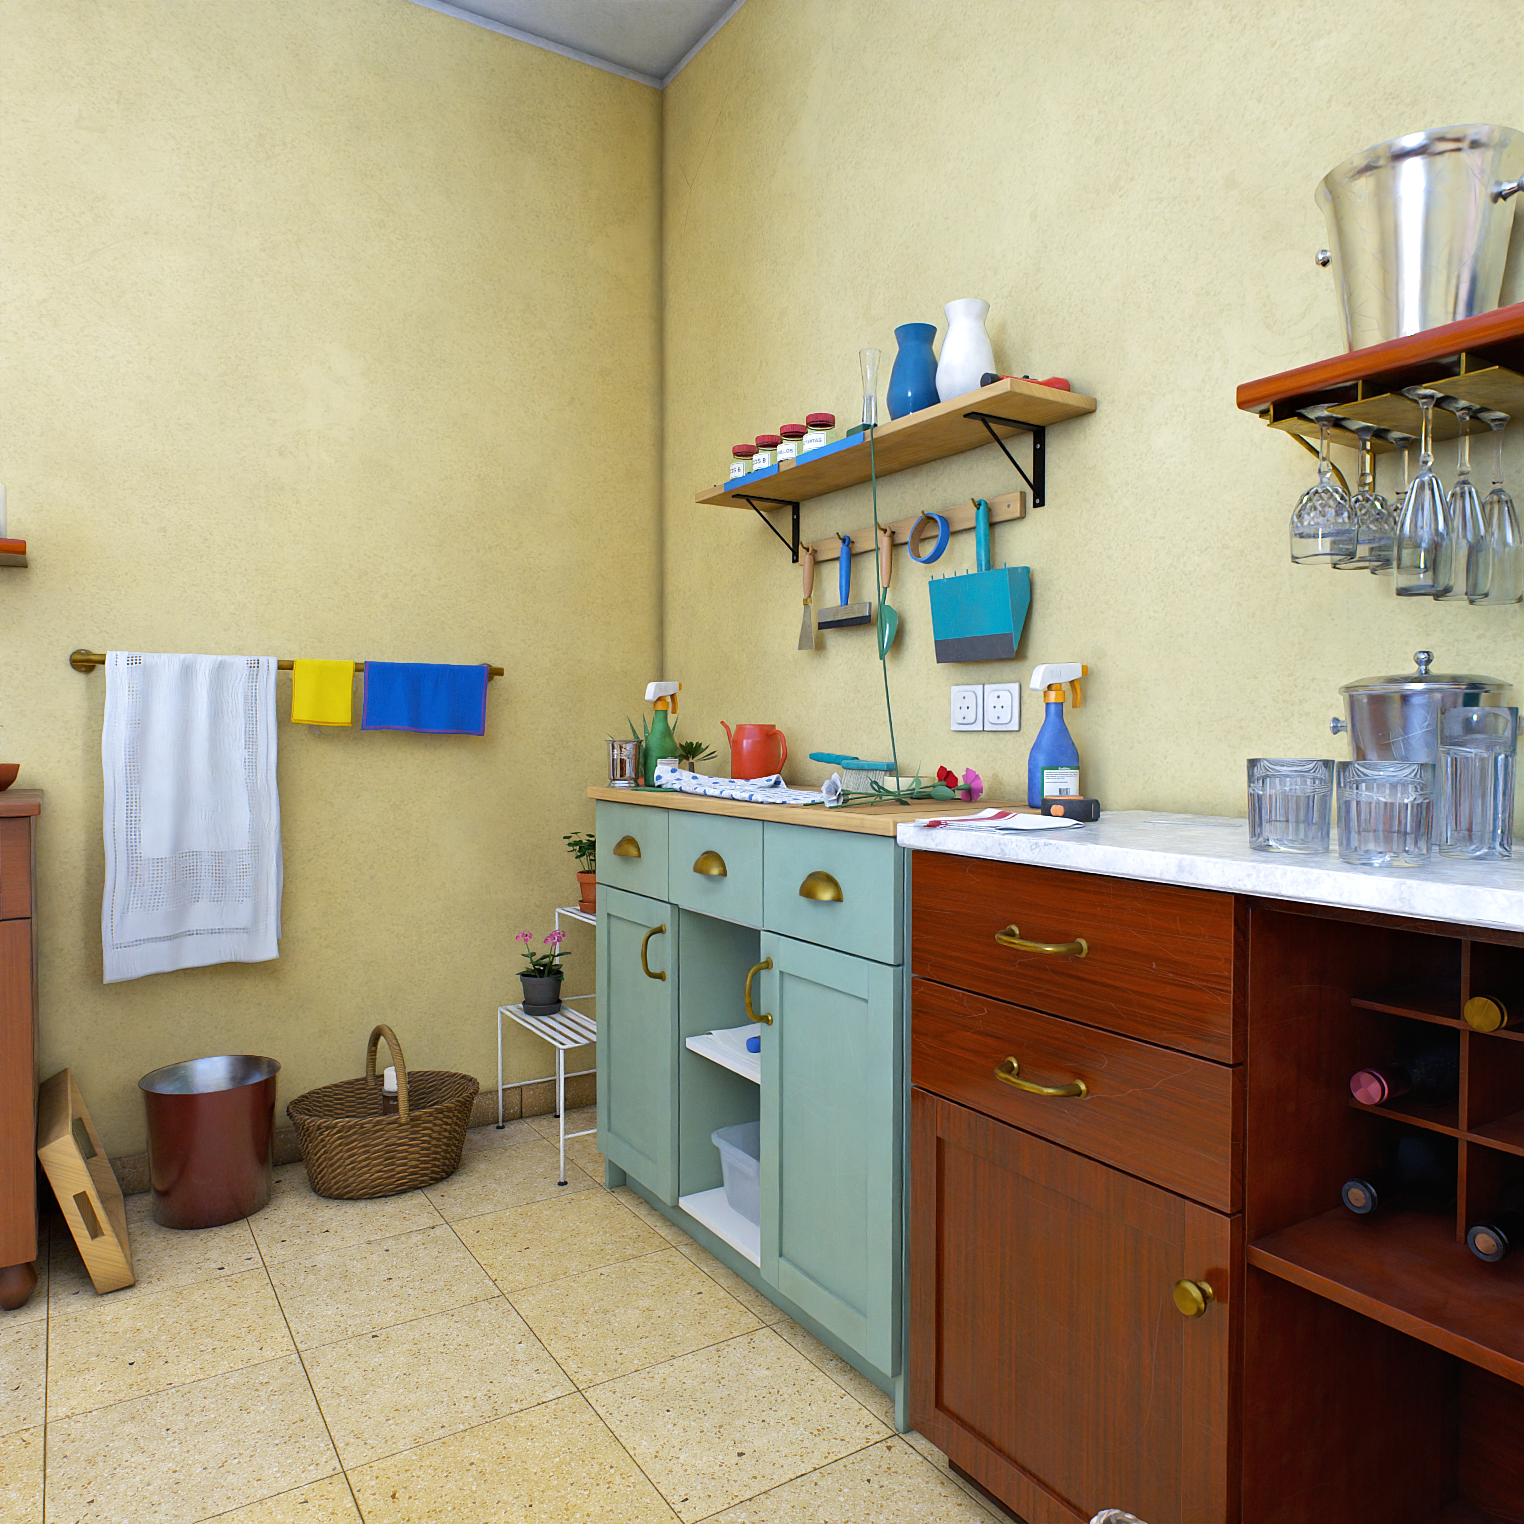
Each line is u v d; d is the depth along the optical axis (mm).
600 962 2335
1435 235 1126
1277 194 1474
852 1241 1612
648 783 2333
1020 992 1264
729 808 1847
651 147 2937
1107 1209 1162
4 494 2091
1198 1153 1068
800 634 2357
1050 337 1812
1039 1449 1259
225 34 2386
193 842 2317
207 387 2383
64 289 2240
